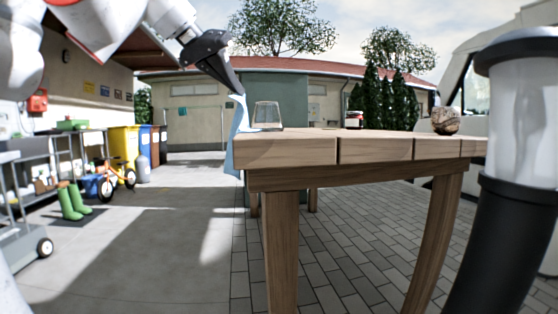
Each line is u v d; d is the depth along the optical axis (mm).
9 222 1057
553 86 113
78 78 2287
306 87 1889
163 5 255
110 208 1736
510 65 147
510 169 161
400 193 2258
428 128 2601
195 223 1588
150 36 2433
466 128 1990
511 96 153
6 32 139
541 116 126
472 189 1931
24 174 1251
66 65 1983
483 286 177
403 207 1843
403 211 1750
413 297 600
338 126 7722
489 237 181
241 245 1301
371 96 4554
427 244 572
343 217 1715
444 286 782
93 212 1593
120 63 3644
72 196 1452
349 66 9153
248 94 1794
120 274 871
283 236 410
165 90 6254
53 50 1683
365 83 4765
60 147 2017
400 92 4753
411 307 600
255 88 1797
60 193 1296
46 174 1742
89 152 2682
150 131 3626
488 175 194
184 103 6470
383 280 913
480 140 344
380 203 1989
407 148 299
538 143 132
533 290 554
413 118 4959
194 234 1410
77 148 2383
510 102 155
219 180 2981
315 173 402
